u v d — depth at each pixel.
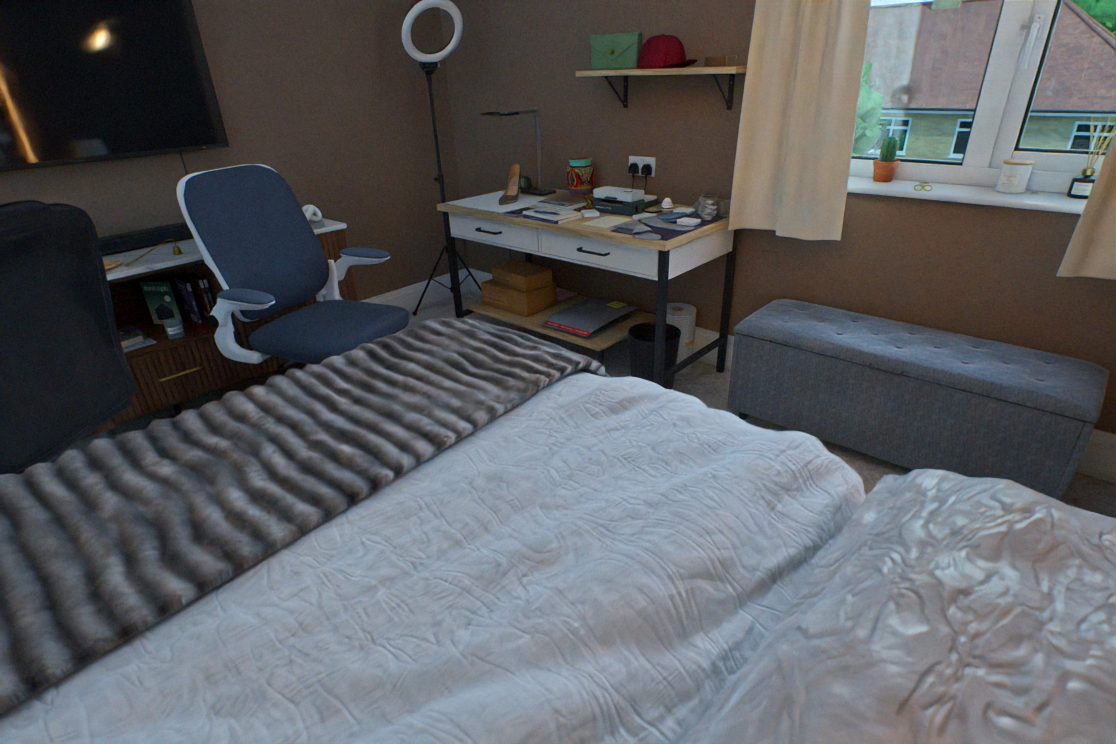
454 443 1.157
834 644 0.536
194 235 2.158
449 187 3.745
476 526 0.922
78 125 2.278
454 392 1.272
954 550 0.646
